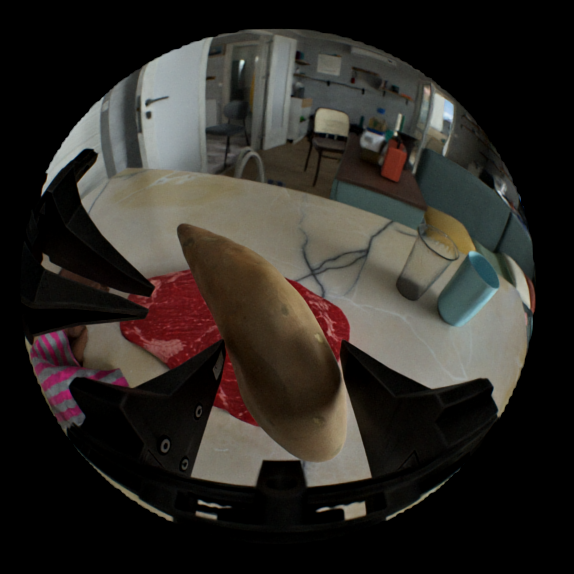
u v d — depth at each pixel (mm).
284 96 2522
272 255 340
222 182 484
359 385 93
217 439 181
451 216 1231
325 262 340
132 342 226
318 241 369
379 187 703
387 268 344
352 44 1898
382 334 268
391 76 2342
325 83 3018
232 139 3306
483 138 2091
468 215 1163
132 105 830
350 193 756
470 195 1065
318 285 310
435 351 253
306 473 164
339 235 385
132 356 222
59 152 509
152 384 72
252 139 2850
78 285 69
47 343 182
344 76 2763
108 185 494
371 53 1889
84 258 83
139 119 752
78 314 82
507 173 1642
